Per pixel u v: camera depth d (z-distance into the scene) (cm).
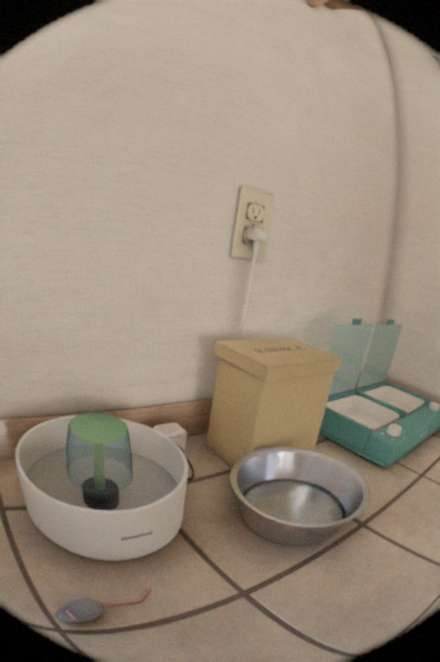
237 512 42.8
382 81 72.0
